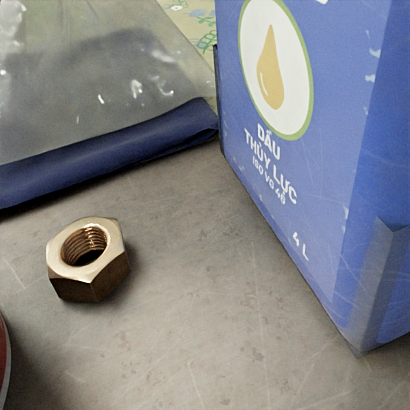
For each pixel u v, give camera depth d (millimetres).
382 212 163
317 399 210
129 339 239
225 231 295
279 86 206
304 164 204
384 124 142
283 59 194
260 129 246
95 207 322
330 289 219
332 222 195
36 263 285
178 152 367
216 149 367
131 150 345
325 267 217
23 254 291
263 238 288
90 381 223
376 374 218
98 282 249
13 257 290
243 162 296
